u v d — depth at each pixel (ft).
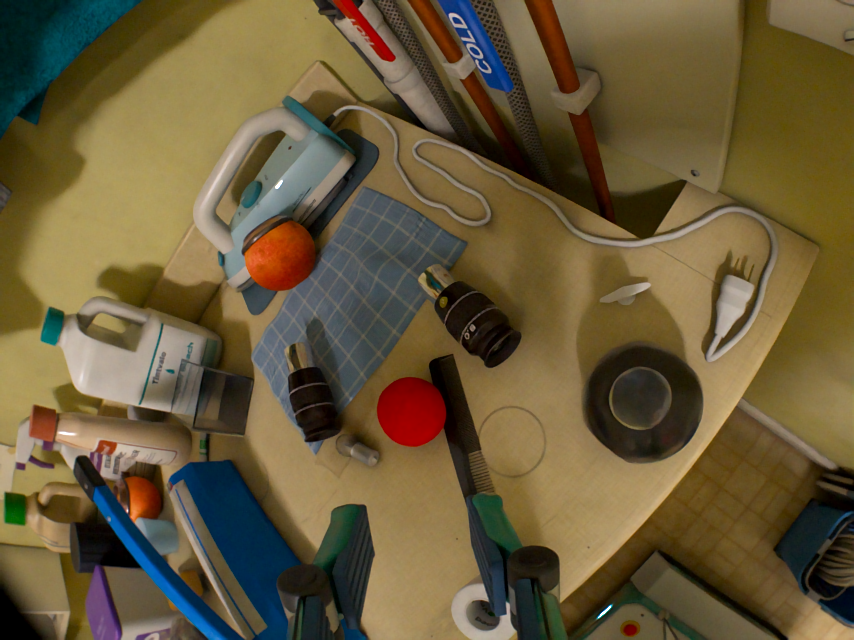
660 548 2.681
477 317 0.940
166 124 1.319
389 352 1.178
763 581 2.098
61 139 0.987
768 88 0.545
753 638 1.616
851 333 0.869
